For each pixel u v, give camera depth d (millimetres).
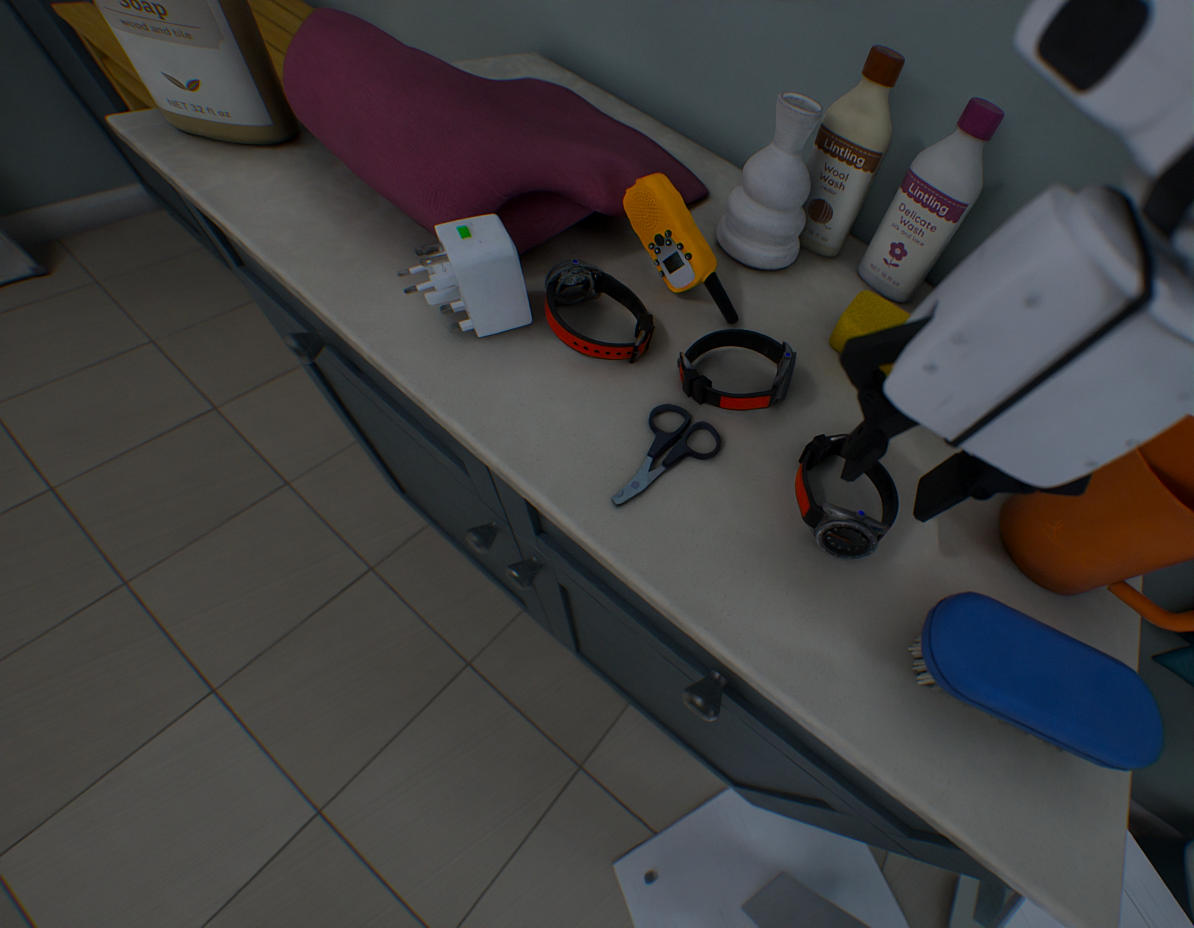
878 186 543
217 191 362
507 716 881
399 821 753
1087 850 251
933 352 180
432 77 357
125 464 936
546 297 350
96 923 597
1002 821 250
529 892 746
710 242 493
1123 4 116
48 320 1058
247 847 684
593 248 439
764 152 422
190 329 1147
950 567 339
